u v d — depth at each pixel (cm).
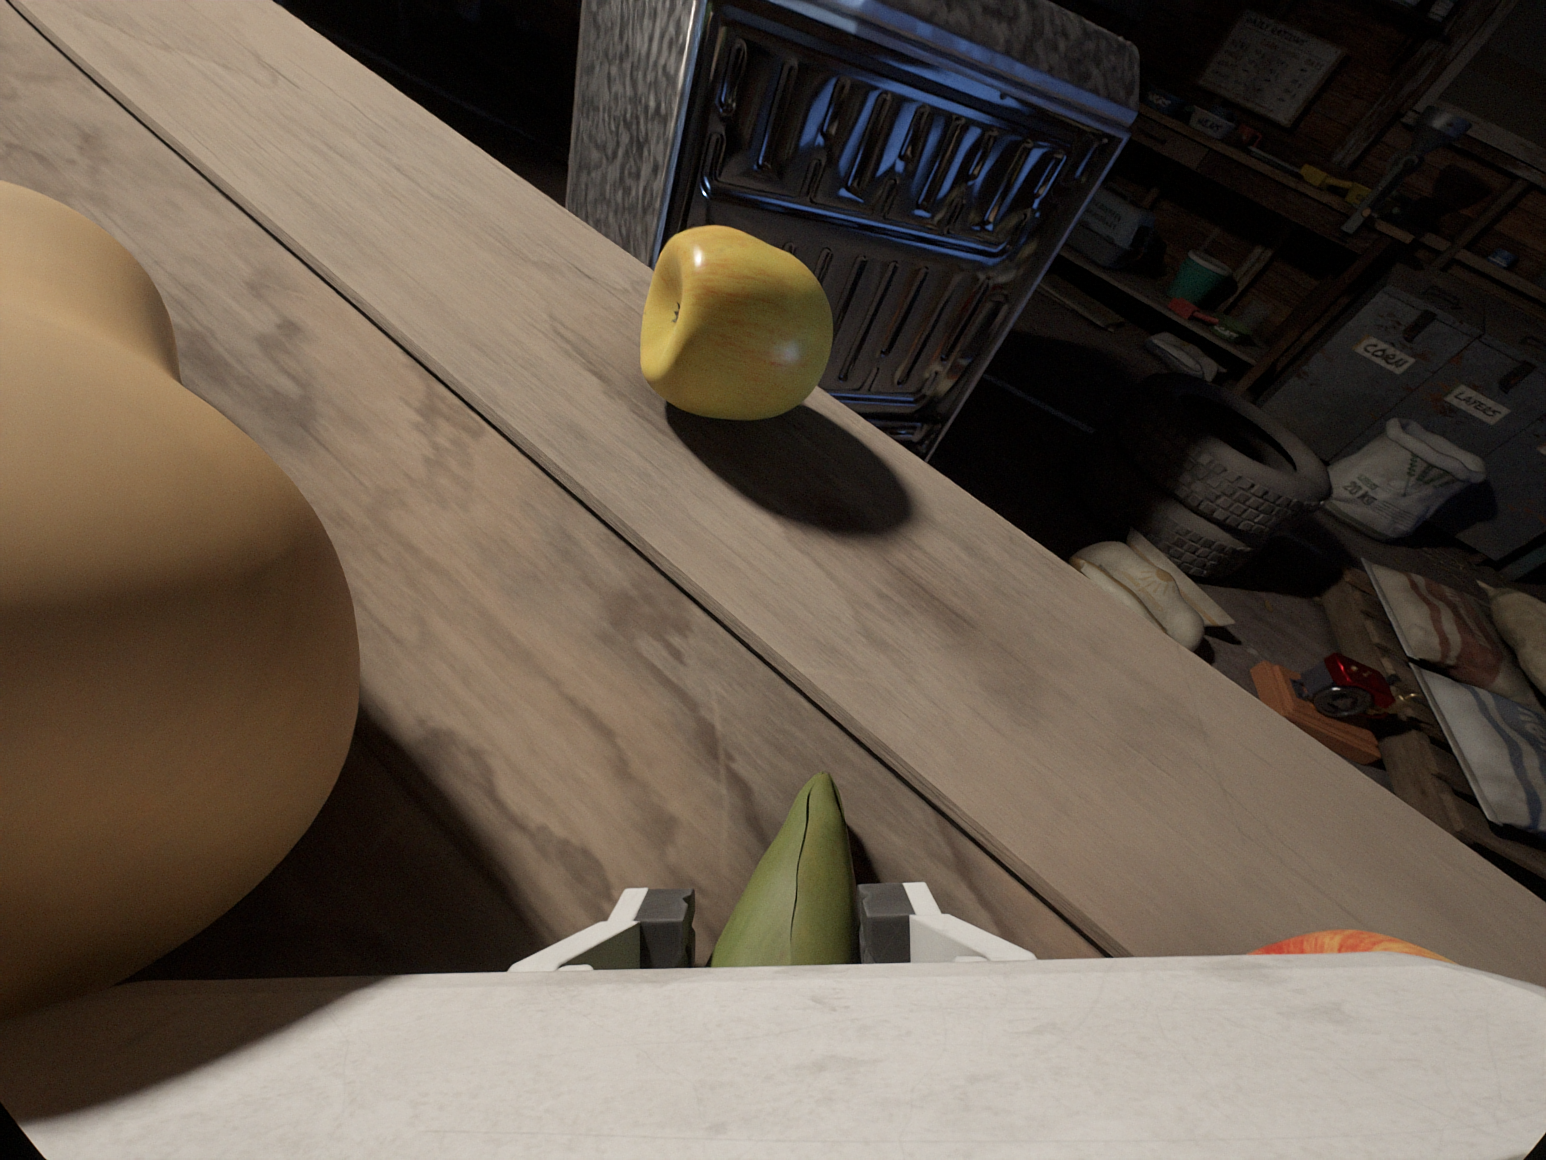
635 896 13.2
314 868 13.3
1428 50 259.1
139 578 7.7
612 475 24.2
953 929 11.5
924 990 8.3
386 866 13.7
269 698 8.9
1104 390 269.8
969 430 205.3
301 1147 6.1
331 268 27.2
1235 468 162.9
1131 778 22.3
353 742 15.1
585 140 116.9
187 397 10.6
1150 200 331.7
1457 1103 6.3
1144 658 27.1
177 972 11.6
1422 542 269.7
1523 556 267.2
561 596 19.7
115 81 31.7
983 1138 6.1
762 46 77.0
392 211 31.9
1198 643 153.6
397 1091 6.8
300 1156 6.0
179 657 7.9
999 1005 8.0
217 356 21.8
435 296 28.2
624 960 11.7
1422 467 233.9
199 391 20.6
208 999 8.4
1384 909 21.9
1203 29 299.9
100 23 35.4
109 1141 6.1
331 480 19.9
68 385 8.5
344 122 36.8
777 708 19.5
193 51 36.6
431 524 20.0
